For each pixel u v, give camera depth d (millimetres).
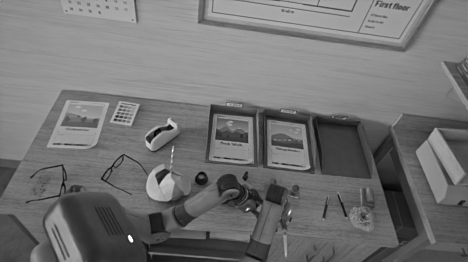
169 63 1521
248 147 1577
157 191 1215
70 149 1438
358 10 1276
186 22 1351
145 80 1609
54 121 1524
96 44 1451
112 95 1697
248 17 1314
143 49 1464
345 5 1261
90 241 494
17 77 1620
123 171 1403
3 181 2205
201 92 1660
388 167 2129
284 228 1336
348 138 1711
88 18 1351
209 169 1471
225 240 1671
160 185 1202
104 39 1429
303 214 1389
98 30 1394
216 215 1331
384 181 2264
